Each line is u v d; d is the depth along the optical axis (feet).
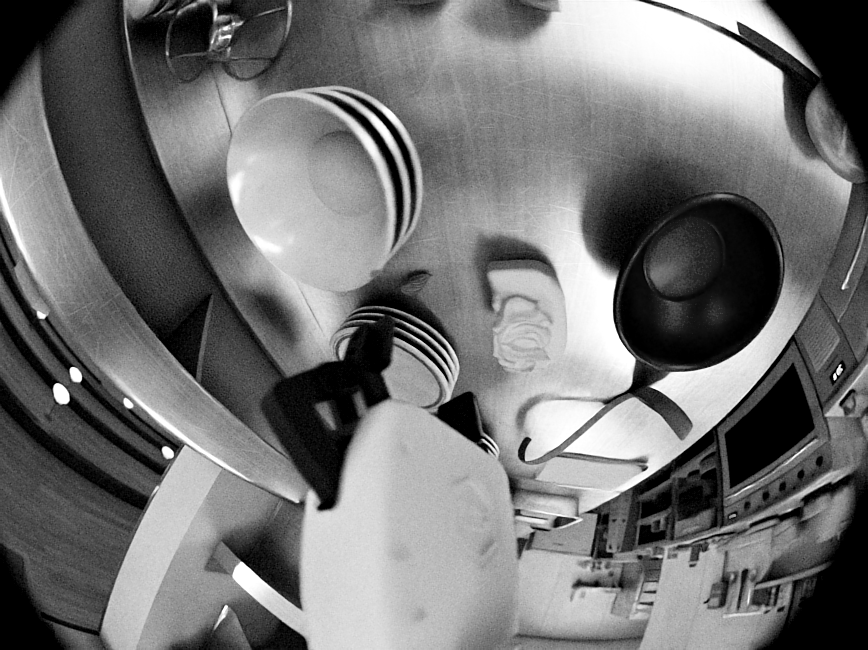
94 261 0.251
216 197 0.778
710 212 0.367
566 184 0.553
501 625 0.198
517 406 1.298
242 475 0.632
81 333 0.240
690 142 0.313
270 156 0.520
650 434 1.049
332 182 0.624
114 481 4.592
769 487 1.288
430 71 0.466
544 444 1.487
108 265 0.495
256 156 0.492
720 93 0.174
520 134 0.513
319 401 0.358
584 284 0.721
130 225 0.541
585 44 0.288
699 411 0.802
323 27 0.408
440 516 0.254
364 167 0.567
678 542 3.175
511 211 0.667
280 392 0.273
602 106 0.379
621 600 7.539
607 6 0.187
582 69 0.337
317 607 0.166
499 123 0.513
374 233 0.614
